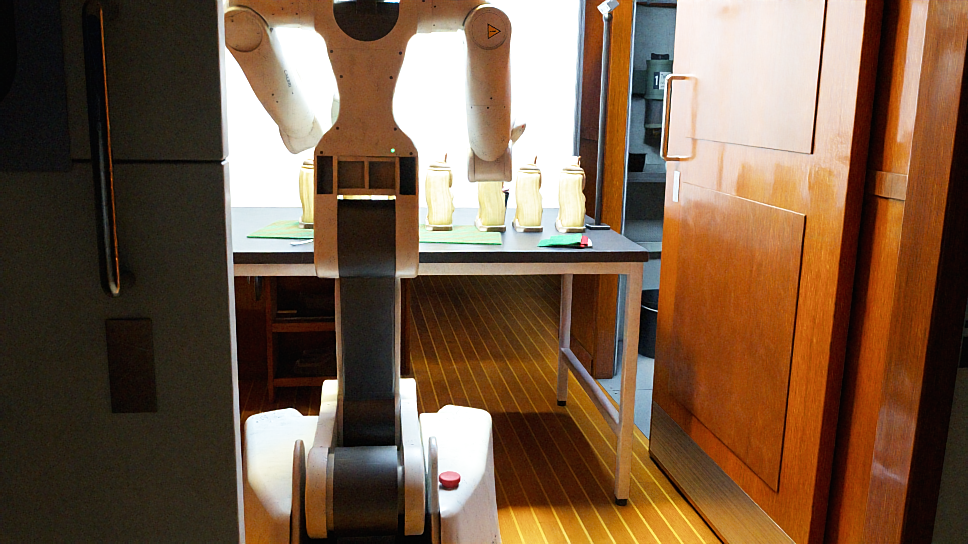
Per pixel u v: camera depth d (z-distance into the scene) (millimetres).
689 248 2246
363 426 1757
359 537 1453
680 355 2315
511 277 5110
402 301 3231
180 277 719
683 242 2286
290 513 1427
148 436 743
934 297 885
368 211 1596
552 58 2793
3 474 730
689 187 2241
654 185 3681
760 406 1863
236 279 3120
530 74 2792
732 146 1994
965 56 835
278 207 2768
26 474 733
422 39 2731
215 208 712
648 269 3780
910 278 923
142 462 747
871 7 1470
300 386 3142
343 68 1573
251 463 1620
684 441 2300
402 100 2758
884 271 1501
